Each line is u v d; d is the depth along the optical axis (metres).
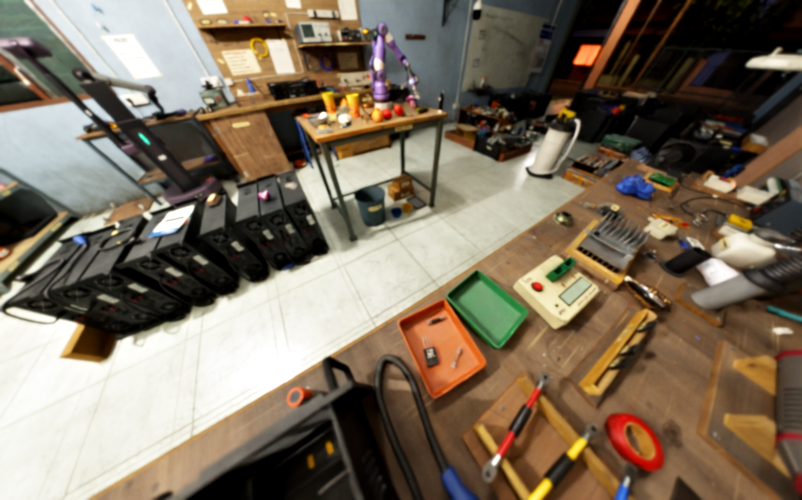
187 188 1.737
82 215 1.920
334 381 0.185
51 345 0.979
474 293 0.382
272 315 1.134
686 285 0.368
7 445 0.683
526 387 0.252
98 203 1.943
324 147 0.990
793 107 1.993
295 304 1.186
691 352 0.291
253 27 1.785
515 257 0.448
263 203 1.152
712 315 0.321
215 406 0.818
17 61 1.237
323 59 2.293
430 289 1.254
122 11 1.347
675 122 2.737
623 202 0.607
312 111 2.254
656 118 2.845
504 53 3.646
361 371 0.293
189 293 1.119
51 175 1.631
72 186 1.755
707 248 0.456
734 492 0.185
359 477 0.138
